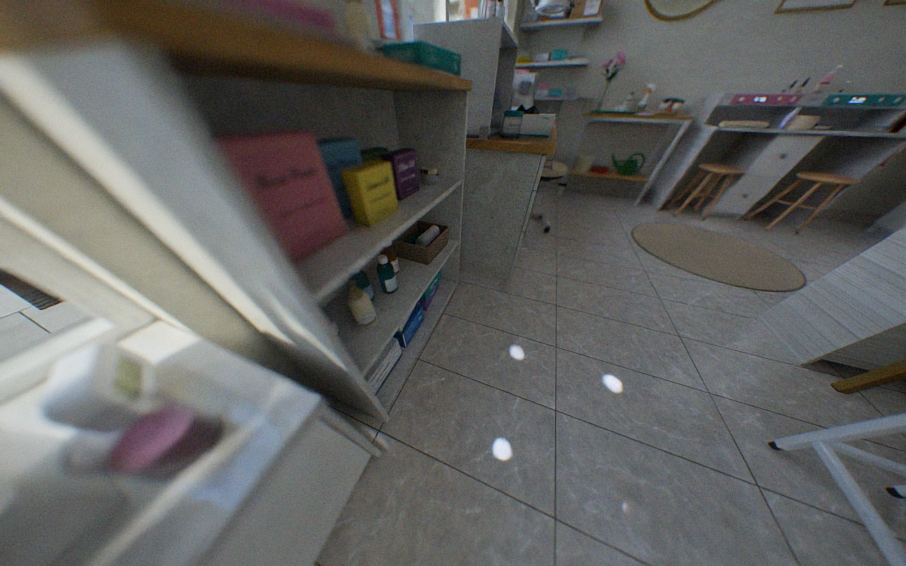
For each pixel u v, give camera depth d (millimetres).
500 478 647
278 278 279
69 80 173
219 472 274
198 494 259
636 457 690
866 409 810
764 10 1652
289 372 655
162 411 278
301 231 381
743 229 1986
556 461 680
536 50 2196
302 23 244
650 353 980
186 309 404
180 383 359
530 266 1490
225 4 191
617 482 644
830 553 547
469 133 832
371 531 564
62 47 153
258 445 296
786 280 1400
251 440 300
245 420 319
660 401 822
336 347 399
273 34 196
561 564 528
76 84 173
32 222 258
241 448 293
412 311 917
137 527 238
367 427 744
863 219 2139
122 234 318
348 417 766
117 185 272
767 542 559
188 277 395
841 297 882
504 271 1191
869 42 1590
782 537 566
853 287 859
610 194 2708
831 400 833
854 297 850
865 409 810
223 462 282
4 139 233
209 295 430
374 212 502
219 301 448
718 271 1467
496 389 848
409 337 900
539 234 1856
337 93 547
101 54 144
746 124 1737
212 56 183
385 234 479
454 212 936
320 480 409
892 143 1596
